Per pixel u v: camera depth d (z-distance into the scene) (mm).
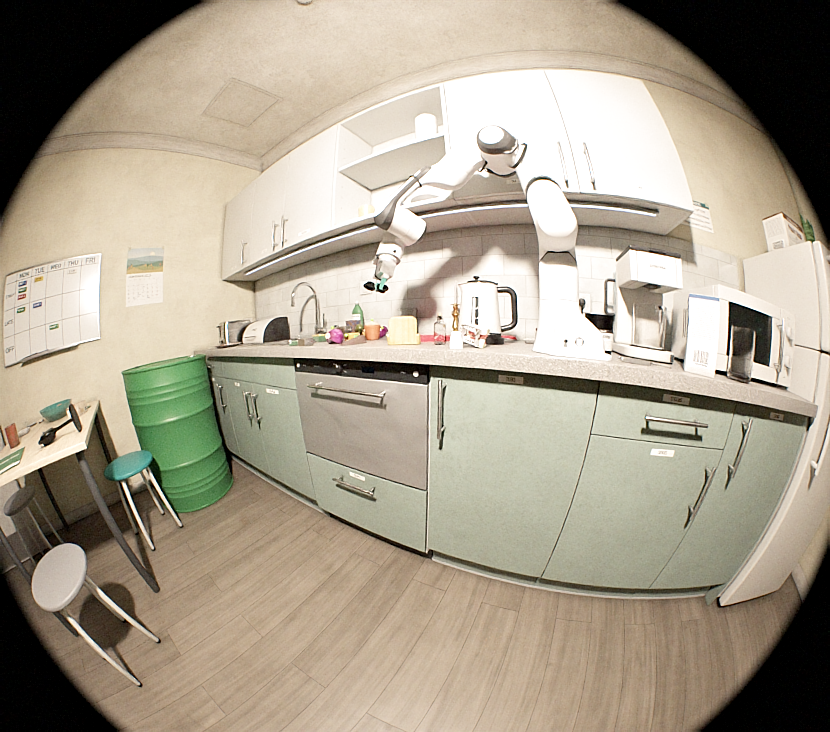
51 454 262
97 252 689
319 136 947
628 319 684
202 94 502
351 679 478
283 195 1159
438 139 750
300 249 1268
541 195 495
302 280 1652
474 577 901
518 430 651
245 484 1508
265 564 915
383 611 757
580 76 335
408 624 703
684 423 392
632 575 537
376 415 858
